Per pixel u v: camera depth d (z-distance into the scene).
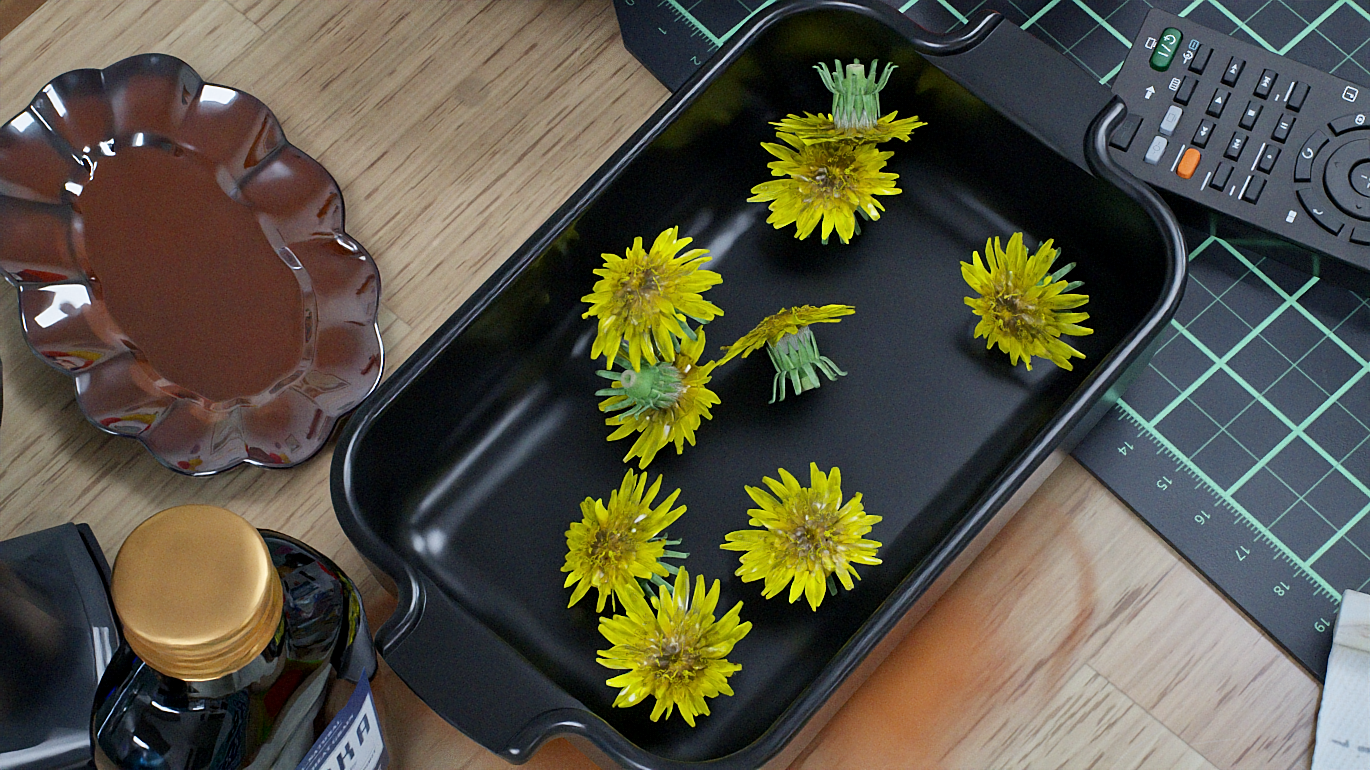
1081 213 0.793
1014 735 0.769
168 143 0.839
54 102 0.841
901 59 0.803
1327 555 0.786
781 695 0.765
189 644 0.632
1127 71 0.831
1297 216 0.810
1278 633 0.777
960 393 0.799
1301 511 0.791
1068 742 0.768
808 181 0.807
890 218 0.821
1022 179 0.801
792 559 0.762
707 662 0.752
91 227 0.830
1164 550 0.790
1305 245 0.806
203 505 0.645
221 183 0.835
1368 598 0.766
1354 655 0.768
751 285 0.814
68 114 0.841
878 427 0.795
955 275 0.813
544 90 0.852
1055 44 0.853
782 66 0.814
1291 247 0.810
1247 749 0.767
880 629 0.727
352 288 0.816
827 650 0.769
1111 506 0.796
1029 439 0.789
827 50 0.814
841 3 0.800
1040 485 0.774
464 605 0.775
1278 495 0.793
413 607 0.733
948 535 0.737
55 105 0.841
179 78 0.843
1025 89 0.790
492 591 0.780
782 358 0.786
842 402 0.799
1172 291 0.762
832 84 0.803
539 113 0.849
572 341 0.802
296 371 0.810
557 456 0.795
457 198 0.838
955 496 0.786
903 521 0.784
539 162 0.842
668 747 0.760
